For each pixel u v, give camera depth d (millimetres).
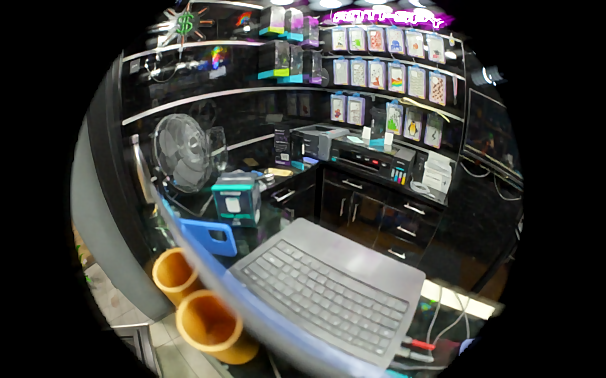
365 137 1169
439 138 857
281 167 1126
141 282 787
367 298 267
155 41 353
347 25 885
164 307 960
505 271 464
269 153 1141
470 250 753
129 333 491
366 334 206
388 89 987
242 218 443
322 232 413
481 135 492
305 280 307
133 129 482
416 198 854
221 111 795
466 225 755
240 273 315
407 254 1000
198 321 187
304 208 1248
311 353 52
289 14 667
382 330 207
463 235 783
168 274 235
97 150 261
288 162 1137
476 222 693
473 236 723
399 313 227
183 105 632
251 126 967
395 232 1017
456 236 825
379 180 961
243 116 903
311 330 223
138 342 473
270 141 1112
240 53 710
